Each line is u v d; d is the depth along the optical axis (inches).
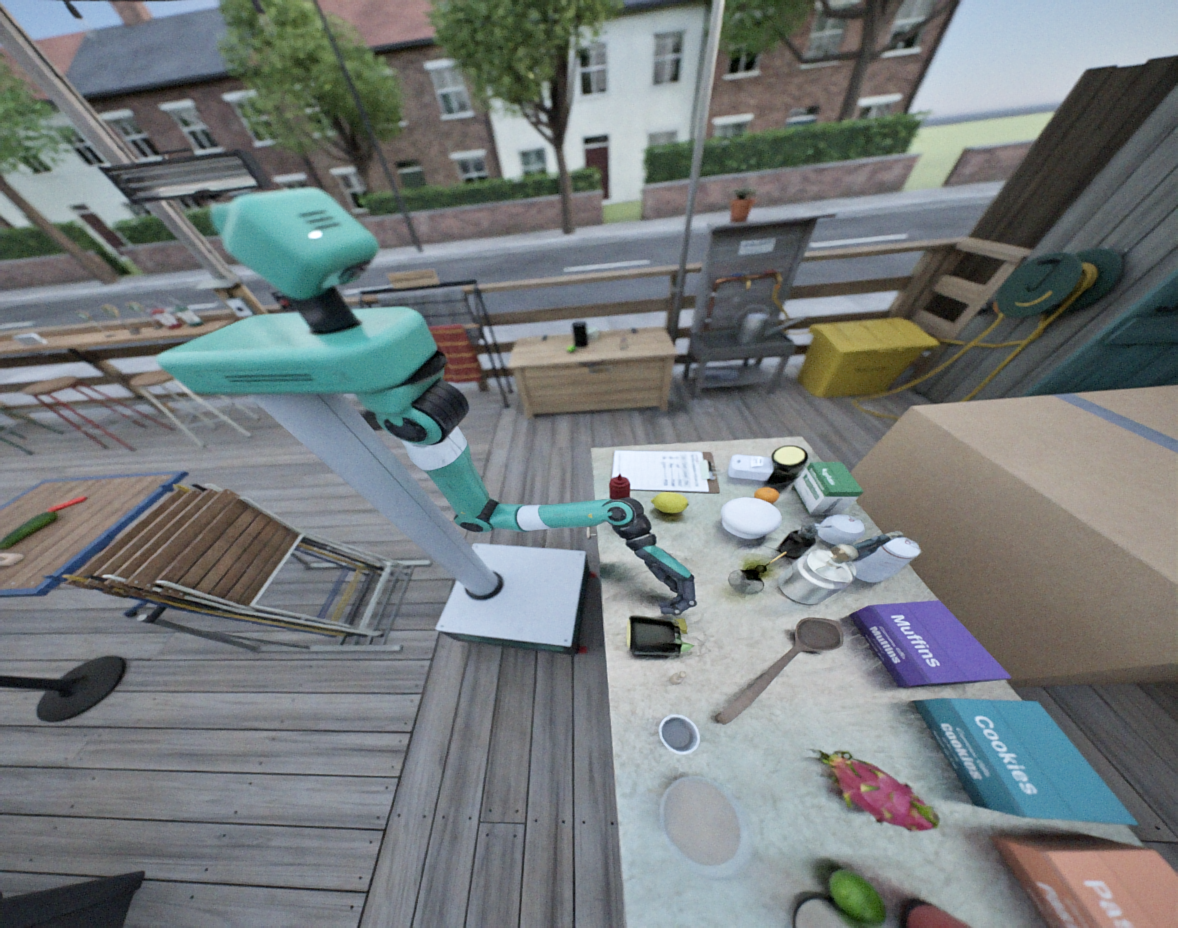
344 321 18.58
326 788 48.82
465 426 115.17
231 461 112.86
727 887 19.90
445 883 41.21
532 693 55.15
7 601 78.87
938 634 25.80
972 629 43.66
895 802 19.65
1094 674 35.02
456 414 23.81
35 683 56.62
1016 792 19.53
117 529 54.76
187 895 42.47
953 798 21.64
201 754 53.25
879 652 27.48
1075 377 54.81
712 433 99.98
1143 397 44.72
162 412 143.08
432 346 21.36
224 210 14.03
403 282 97.70
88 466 119.24
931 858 19.98
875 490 55.70
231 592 47.85
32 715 59.89
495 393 130.42
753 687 25.55
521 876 41.10
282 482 101.99
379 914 39.94
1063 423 42.55
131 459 119.69
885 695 25.83
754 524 35.23
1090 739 45.23
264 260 14.51
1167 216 57.95
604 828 43.34
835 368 98.58
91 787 51.49
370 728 53.70
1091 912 16.44
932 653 24.94
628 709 26.70
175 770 52.93
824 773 23.03
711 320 106.03
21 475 118.72
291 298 17.68
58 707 59.22
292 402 22.69
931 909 18.06
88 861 45.55
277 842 45.19
